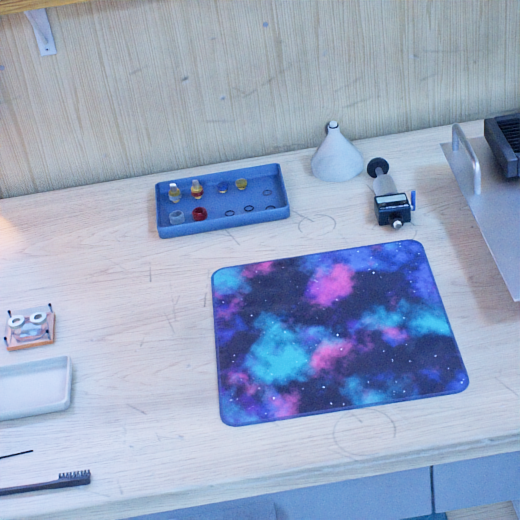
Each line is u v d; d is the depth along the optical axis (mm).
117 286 1481
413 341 1311
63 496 1182
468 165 1518
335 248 1489
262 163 1696
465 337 1309
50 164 1694
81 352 1377
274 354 1323
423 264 1431
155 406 1279
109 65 1604
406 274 1418
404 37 1632
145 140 1687
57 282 1507
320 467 1175
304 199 1598
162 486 1176
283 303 1402
